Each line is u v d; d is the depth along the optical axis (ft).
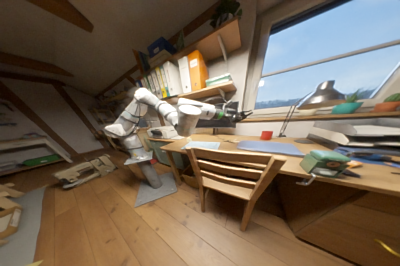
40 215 2.737
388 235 1.024
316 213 1.433
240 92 2.720
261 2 1.974
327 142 1.709
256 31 2.359
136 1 2.274
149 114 5.535
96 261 1.726
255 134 3.124
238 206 2.540
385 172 0.994
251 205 1.546
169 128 3.675
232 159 1.049
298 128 2.494
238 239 1.874
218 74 2.759
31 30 3.241
